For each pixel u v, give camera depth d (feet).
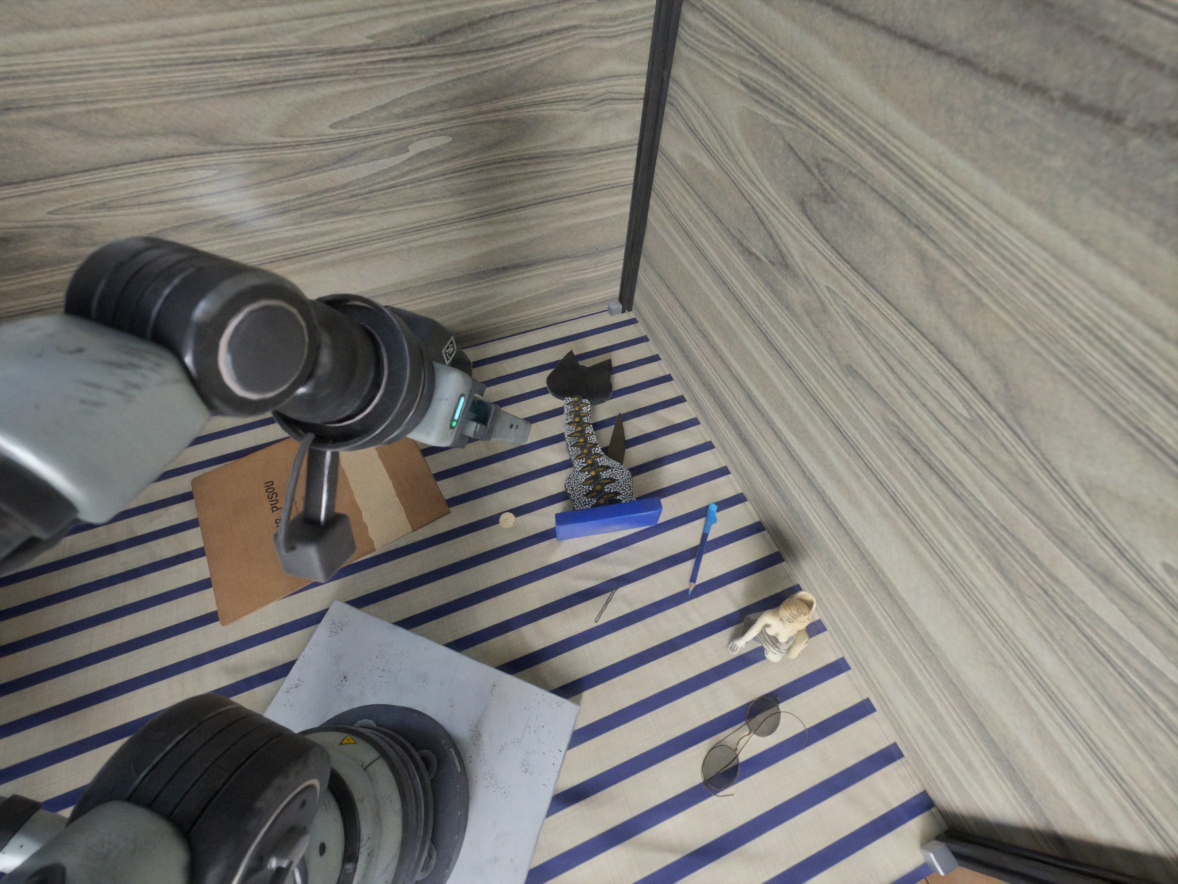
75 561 1.932
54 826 0.894
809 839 1.518
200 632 1.802
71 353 0.359
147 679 1.717
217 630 1.807
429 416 0.775
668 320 2.340
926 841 1.520
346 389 0.610
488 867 1.425
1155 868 0.994
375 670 1.695
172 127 1.408
